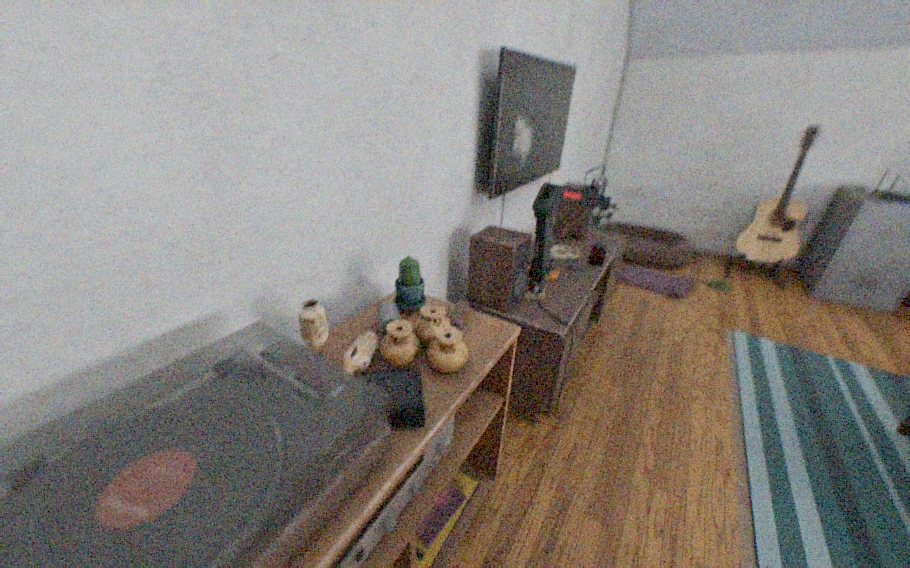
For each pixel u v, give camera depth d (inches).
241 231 28.75
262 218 29.93
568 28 74.20
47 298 20.47
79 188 20.34
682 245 119.00
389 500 26.51
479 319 37.72
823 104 104.21
